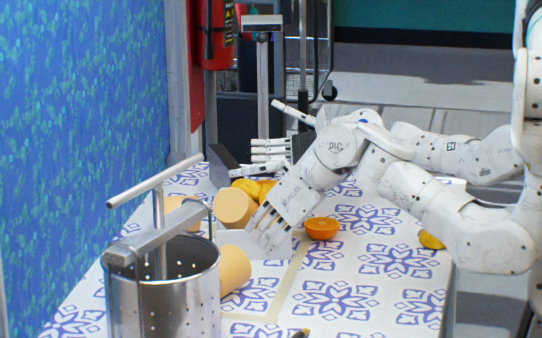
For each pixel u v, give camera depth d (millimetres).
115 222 2540
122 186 2569
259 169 2271
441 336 2912
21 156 2046
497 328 3800
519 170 2366
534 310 2174
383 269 2388
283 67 5156
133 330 1951
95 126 2386
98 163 2416
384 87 6049
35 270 2136
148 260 2095
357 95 5938
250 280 2351
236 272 2269
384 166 2121
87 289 2324
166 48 2808
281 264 2414
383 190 2126
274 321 2199
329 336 2147
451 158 2478
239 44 5121
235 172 2293
